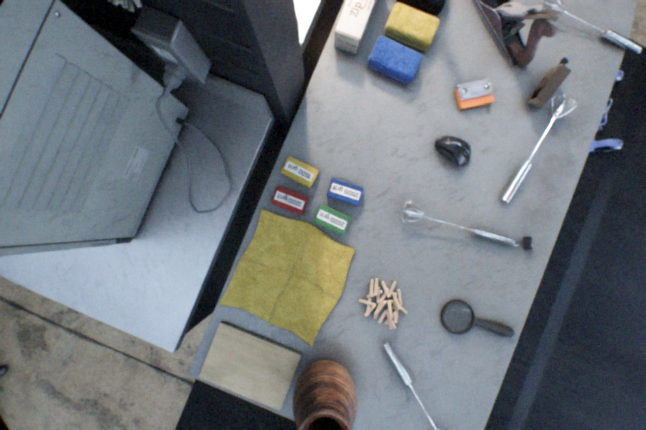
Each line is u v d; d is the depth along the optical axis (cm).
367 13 62.5
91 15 52.4
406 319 65.5
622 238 154.4
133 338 151.2
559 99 65.5
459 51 67.9
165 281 63.5
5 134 32.2
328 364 59.8
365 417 64.6
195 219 64.1
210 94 65.2
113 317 63.1
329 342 65.2
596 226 154.5
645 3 160.1
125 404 149.9
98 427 149.3
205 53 48.4
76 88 37.9
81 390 150.0
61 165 39.9
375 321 65.4
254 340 63.9
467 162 66.9
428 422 64.6
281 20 41.6
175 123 60.9
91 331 151.2
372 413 64.6
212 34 40.8
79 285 63.3
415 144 67.0
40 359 150.5
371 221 66.3
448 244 66.2
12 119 32.3
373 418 64.6
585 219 154.7
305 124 67.0
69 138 39.6
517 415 150.5
